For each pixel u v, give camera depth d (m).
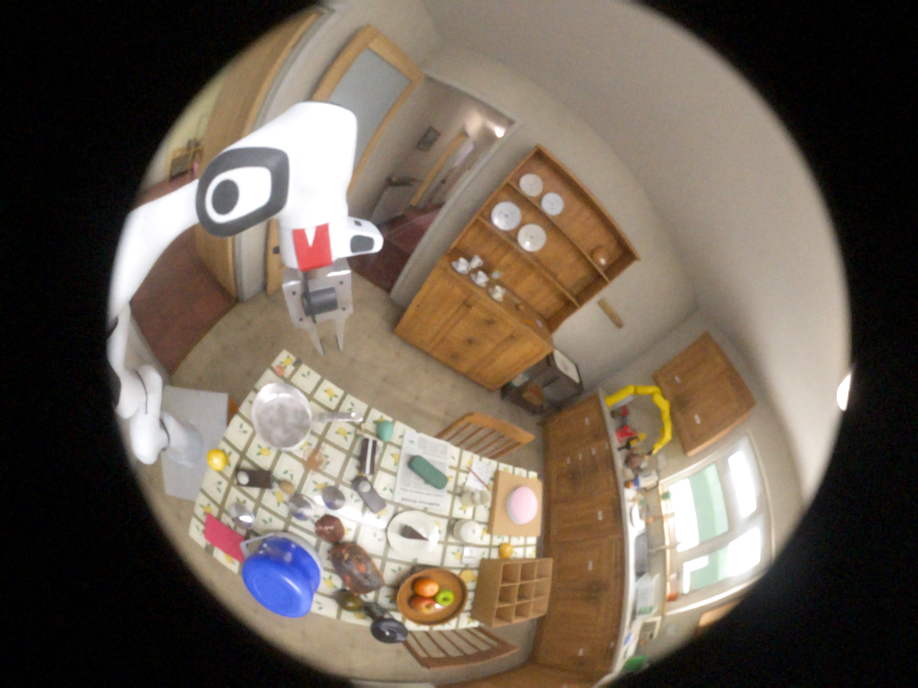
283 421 0.454
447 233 1.703
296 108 0.060
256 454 0.332
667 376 1.576
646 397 1.924
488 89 0.875
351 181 1.325
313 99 0.370
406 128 1.472
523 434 0.946
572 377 2.127
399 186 2.416
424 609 0.255
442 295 1.587
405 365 1.813
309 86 0.304
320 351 0.302
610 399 1.818
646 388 1.562
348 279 0.241
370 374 1.540
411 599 0.290
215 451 0.203
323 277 0.214
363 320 1.783
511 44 0.411
